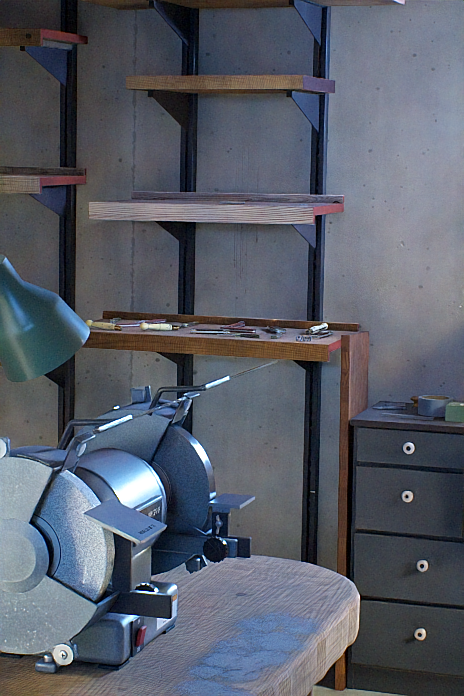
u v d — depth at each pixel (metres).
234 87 4.662
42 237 5.330
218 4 4.893
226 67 5.082
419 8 4.883
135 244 5.235
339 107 4.988
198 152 5.139
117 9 5.170
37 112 5.290
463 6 4.843
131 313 5.197
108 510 1.913
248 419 5.182
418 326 4.985
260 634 2.191
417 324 4.985
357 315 5.039
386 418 4.696
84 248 5.290
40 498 1.895
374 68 4.942
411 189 4.947
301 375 5.113
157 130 5.172
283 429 5.150
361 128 4.974
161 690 1.959
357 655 4.753
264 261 5.111
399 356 5.012
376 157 4.969
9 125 5.324
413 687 4.735
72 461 1.930
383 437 4.661
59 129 5.273
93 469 2.062
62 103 5.213
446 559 4.643
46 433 5.400
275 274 5.105
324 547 5.150
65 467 1.917
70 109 5.207
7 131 5.328
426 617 4.678
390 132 4.948
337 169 5.010
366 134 4.971
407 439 4.640
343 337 4.788
